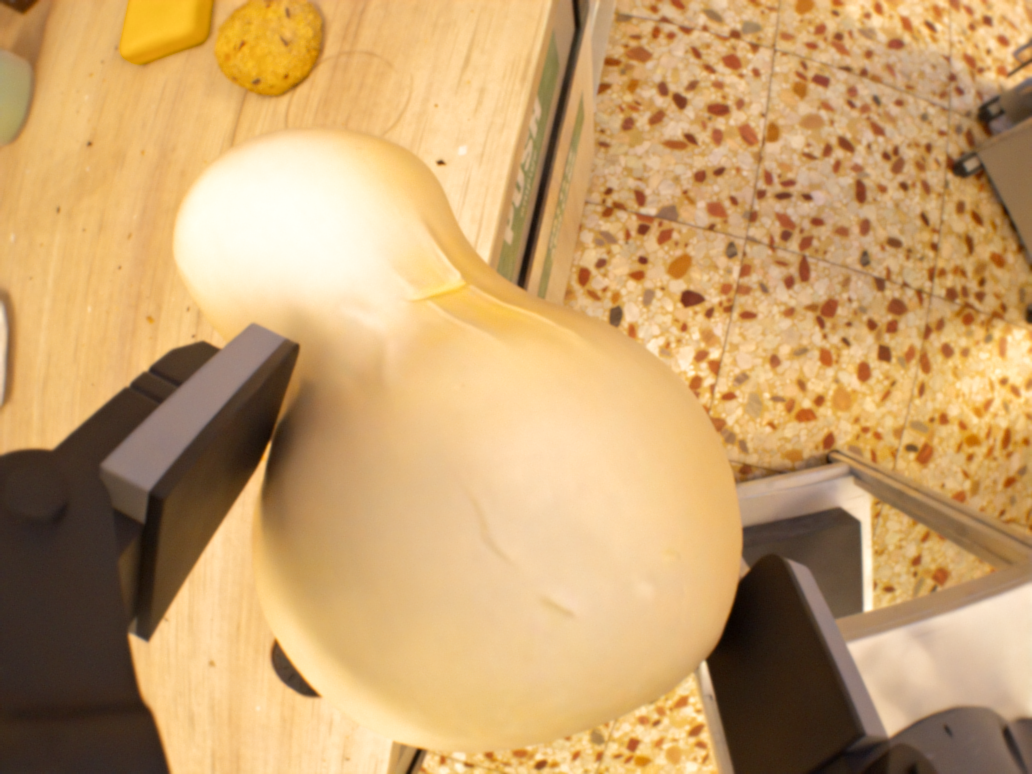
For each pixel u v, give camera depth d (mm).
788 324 1159
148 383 59
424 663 61
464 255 93
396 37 309
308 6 298
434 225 92
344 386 75
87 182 344
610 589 62
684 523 68
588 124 832
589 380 72
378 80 312
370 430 68
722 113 1148
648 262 1191
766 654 80
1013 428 1093
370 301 81
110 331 346
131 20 305
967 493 1119
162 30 302
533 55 299
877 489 913
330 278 82
